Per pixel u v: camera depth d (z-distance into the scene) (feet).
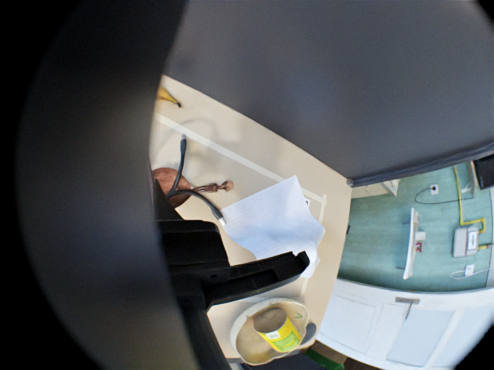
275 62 0.743
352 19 0.420
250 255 1.028
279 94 0.953
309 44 0.601
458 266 1.558
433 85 0.491
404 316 1.736
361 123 0.965
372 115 0.870
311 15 0.462
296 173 1.381
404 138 0.920
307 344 1.037
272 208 1.193
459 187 2.228
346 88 0.769
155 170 0.738
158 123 0.874
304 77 0.790
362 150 1.216
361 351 2.029
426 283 2.104
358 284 3.059
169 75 0.925
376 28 0.411
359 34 0.472
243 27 0.573
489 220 1.184
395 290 2.252
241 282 0.224
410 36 0.358
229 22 0.550
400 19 0.315
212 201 0.982
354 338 2.414
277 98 0.988
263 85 0.913
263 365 2.175
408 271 2.323
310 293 1.201
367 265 3.843
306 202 1.374
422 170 1.045
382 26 0.389
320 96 0.881
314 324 1.110
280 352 0.760
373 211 4.547
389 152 1.115
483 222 1.296
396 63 0.514
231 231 0.987
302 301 1.141
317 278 1.274
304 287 1.183
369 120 0.915
